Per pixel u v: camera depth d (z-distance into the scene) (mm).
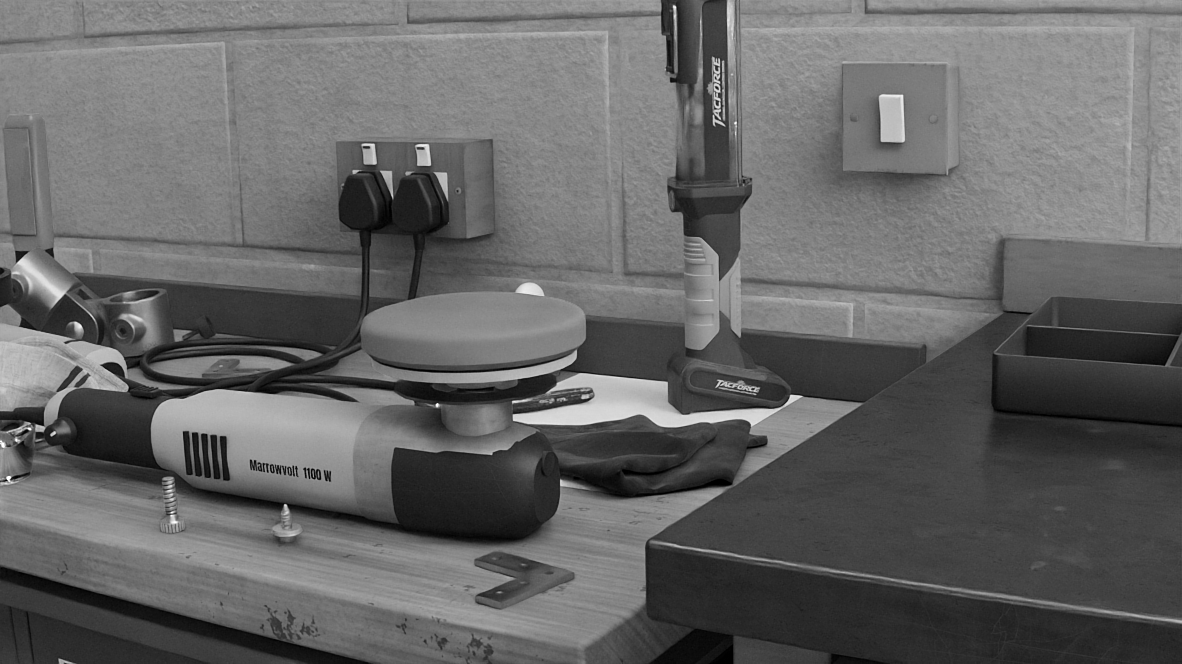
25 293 1476
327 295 1516
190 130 1609
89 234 1717
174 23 1594
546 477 941
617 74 1345
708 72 1184
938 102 1162
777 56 1266
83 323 1492
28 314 1489
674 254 1348
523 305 940
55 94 1707
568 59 1365
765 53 1271
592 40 1349
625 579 874
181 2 1584
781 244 1296
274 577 889
